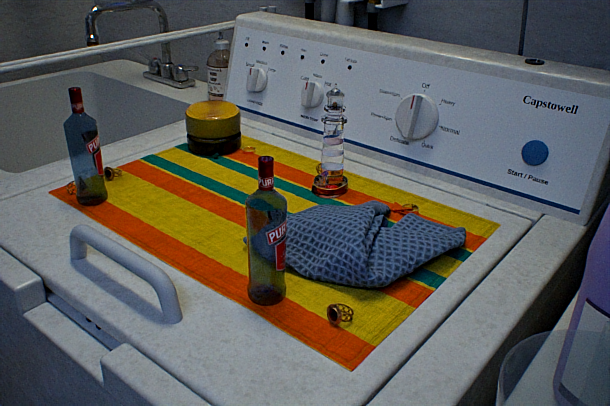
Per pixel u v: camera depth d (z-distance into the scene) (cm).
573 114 73.1
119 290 59.5
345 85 93.5
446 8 100.6
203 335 53.6
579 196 73.4
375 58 89.7
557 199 75.1
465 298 61.1
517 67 77.1
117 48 89.8
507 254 67.6
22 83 145.0
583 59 89.3
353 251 58.3
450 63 82.4
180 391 47.4
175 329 54.3
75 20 166.0
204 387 47.9
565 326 55.8
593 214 74.8
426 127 84.1
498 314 57.3
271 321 55.4
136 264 55.7
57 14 161.4
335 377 49.2
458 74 81.8
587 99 71.9
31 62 80.1
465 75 81.2
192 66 138.8
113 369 49.7
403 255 61.3
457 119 82.4
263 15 107.0
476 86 80.3
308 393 47.5
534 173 76.6
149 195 78.5
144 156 90.5
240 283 60.8
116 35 167.3
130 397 49.0
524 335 62.8
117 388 50.2
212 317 55.9
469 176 82.1
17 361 69.3
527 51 94.3
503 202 79.0
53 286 61.1
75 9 165.0
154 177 83.6
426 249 62.6
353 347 52.4
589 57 88.6
